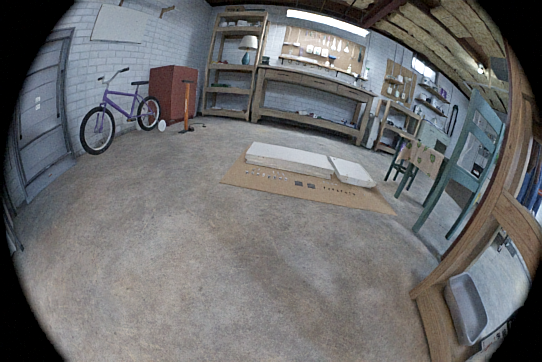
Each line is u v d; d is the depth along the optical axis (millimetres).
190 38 1742
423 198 1181
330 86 2039
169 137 1340
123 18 492
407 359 185
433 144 2186
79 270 221
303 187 925
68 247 245
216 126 1893
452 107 2082
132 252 379
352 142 2603
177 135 1415
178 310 293
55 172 432
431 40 1076
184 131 1509
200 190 742
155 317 252
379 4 951
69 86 389
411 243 639
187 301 322
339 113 2683
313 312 359
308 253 543
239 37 2058
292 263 498
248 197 766
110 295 233
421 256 561
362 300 393
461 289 267
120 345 137
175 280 362
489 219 178
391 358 207
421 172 2156
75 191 464
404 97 2252
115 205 511
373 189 1087
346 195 934
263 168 1047
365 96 2035
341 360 234
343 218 747
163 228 503
